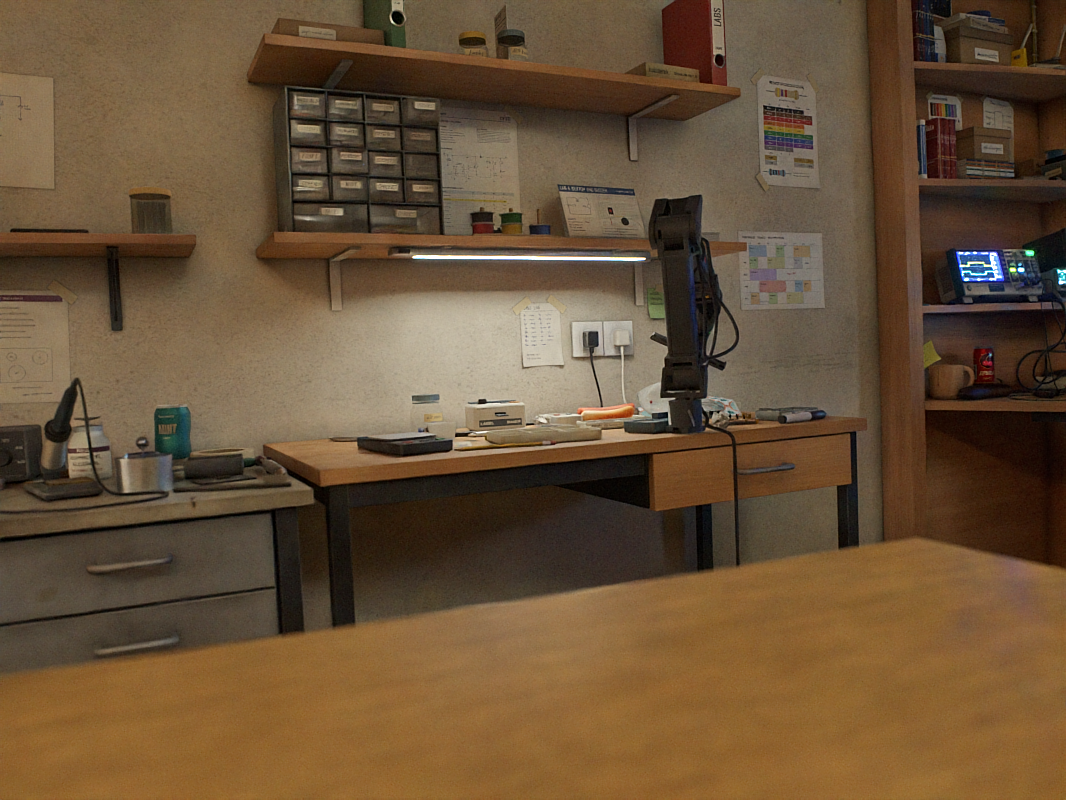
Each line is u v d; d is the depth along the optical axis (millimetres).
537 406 2058
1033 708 430
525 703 472
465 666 534
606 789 373
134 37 1664
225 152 1743
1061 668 479
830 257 2446
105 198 1650
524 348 2039
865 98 2494
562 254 1853
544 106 2032
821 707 447
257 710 476
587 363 2114
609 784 377
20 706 492
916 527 2455
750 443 1627
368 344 1879
